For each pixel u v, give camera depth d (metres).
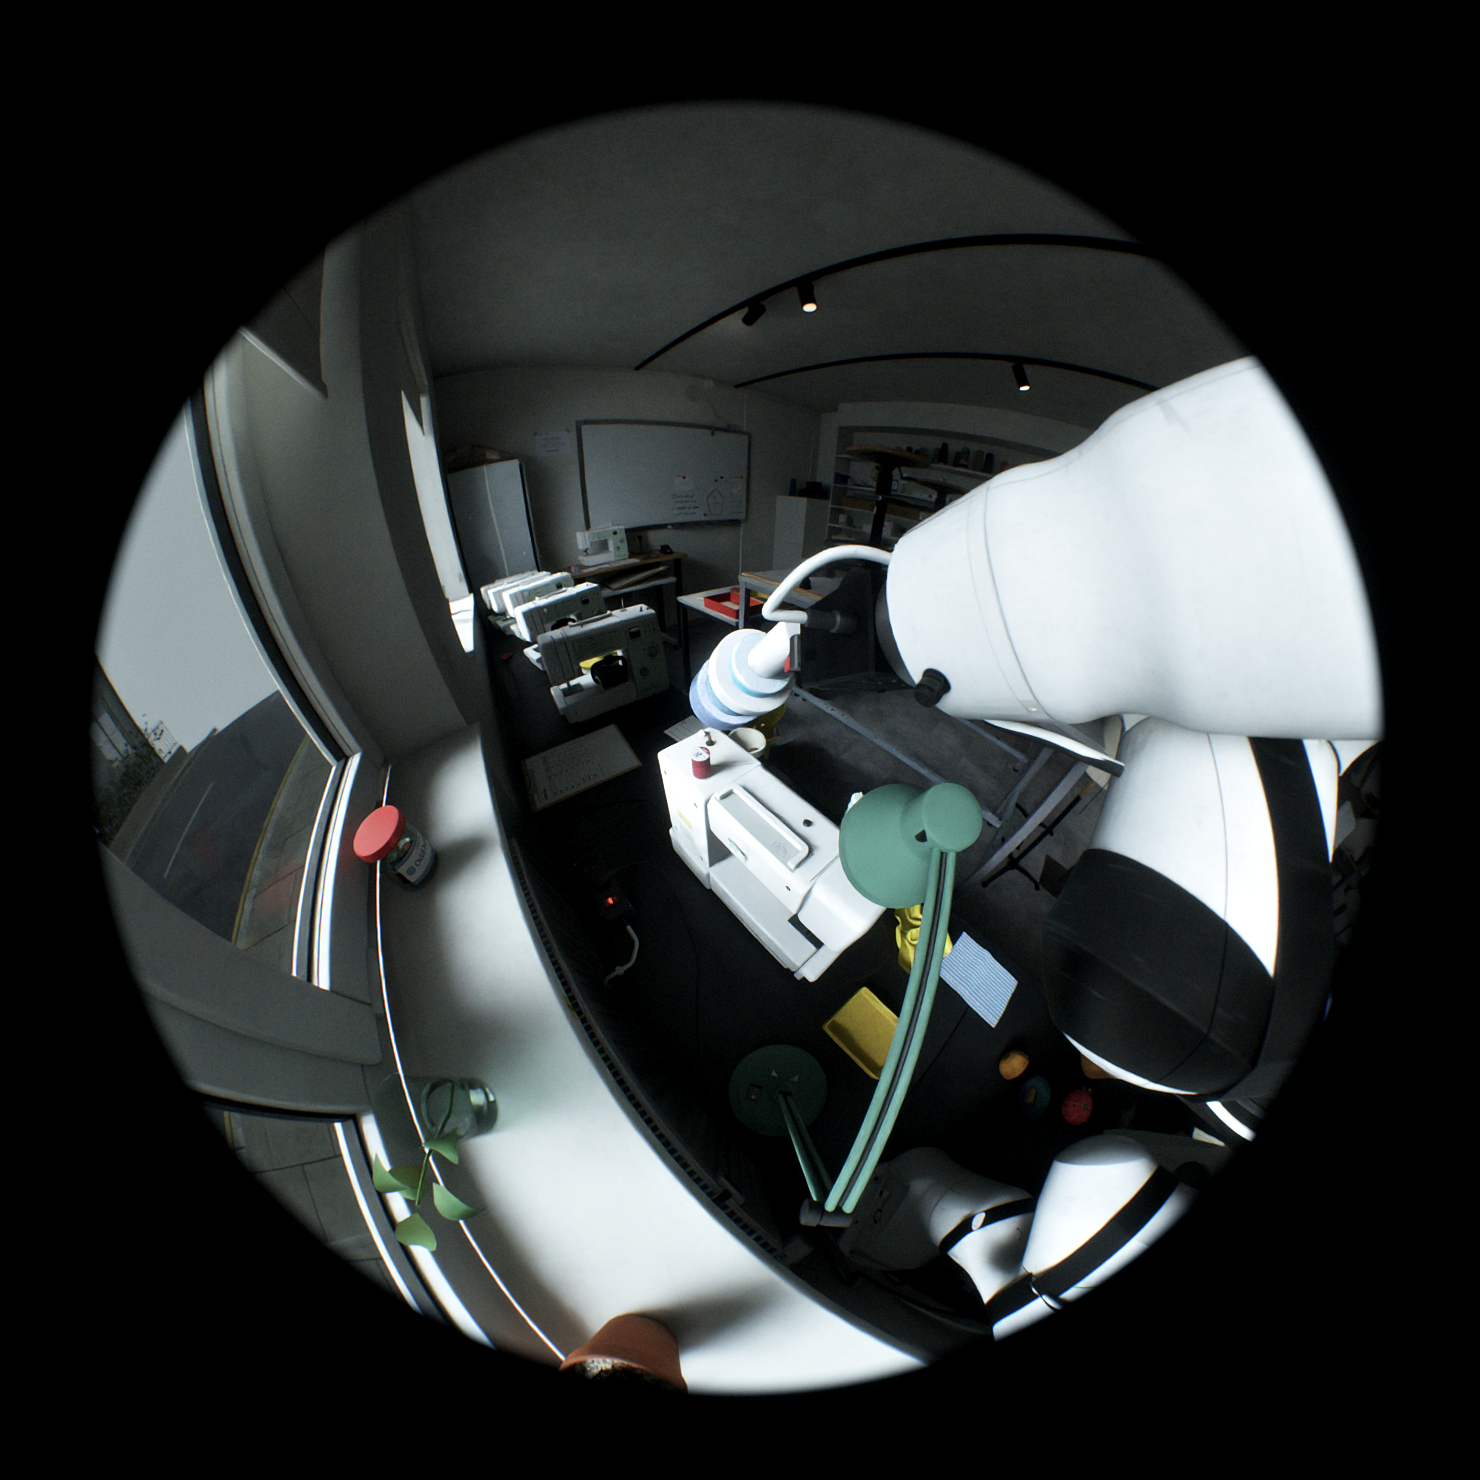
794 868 0.360
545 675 1.245
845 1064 0.370
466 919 0.291
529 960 0.272
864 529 3.000
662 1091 0.414
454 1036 0.190
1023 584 0.057
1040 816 0.805
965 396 1.396
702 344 1.284
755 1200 0.245
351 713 0.340
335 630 0.297
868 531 2.958
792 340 1.192
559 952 0.493
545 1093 0.174
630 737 0.958
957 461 1.998
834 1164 0.244
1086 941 0.053
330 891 0.182
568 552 2.273
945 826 0.183
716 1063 0.379
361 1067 0.101
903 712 2.389
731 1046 0.401
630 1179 0.126
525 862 0.639
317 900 0.169
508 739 1.216
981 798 1.732
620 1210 0.101
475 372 0.968
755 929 0.511
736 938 0.546
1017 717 0.088
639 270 0.513
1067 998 0.053
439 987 0.223
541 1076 0.186
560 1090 0.180
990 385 1.091
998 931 1.117
